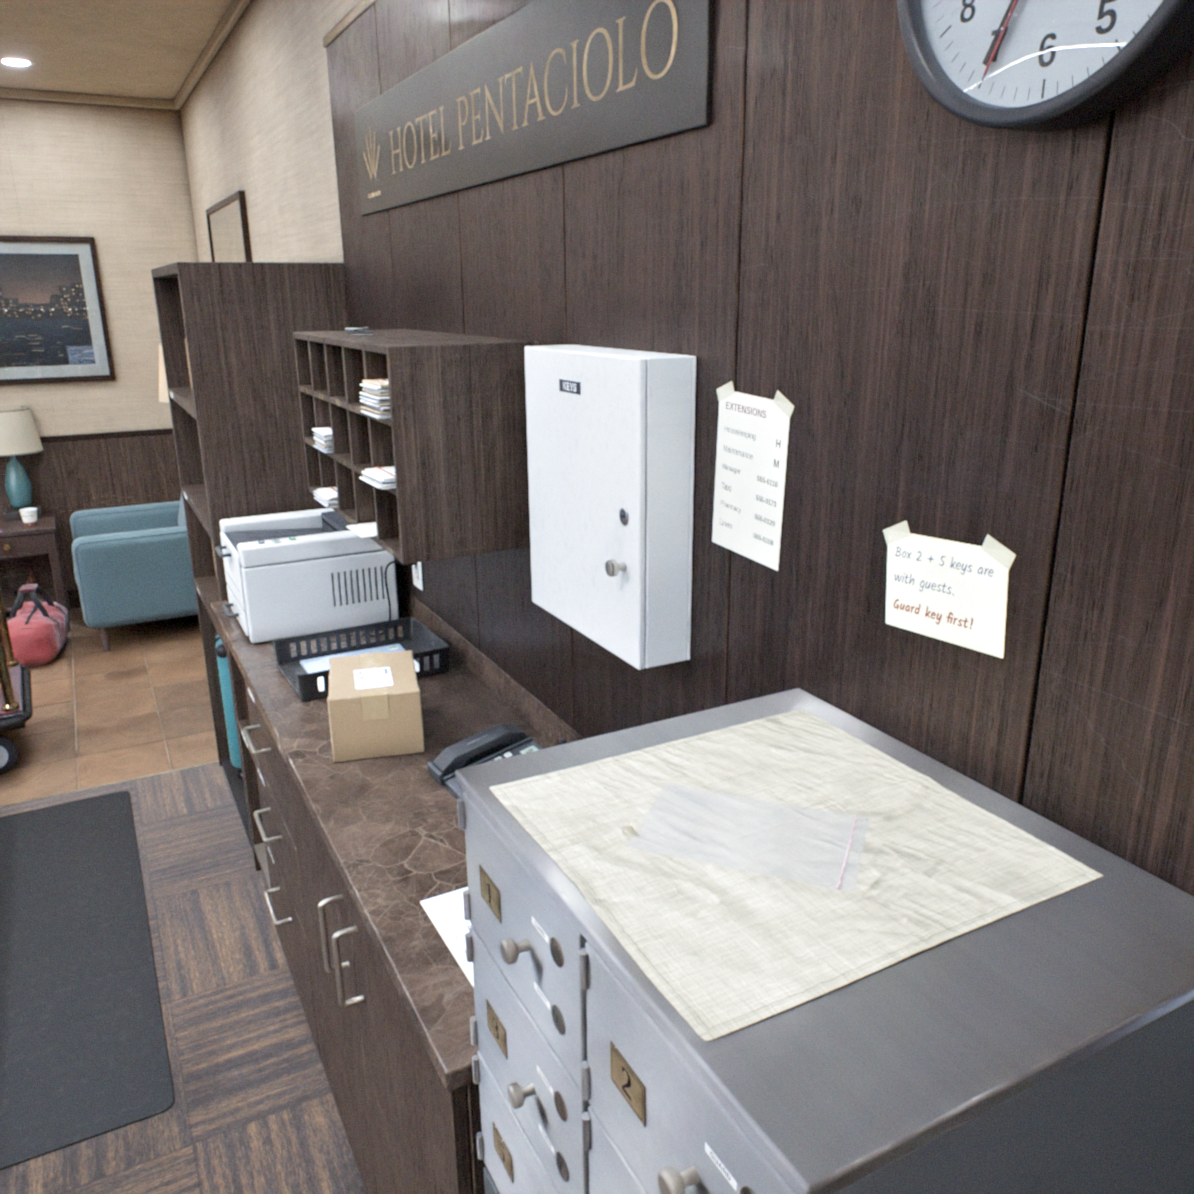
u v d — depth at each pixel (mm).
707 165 1186
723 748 1017
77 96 5070
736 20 1099
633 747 1024
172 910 2895
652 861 815
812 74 1006
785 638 1187
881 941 715
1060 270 791
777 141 1069
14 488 5285
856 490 1039
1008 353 846
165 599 5024
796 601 1157
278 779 2096
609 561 1327
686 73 1183
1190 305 704
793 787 936
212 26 3841
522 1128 976
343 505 2033
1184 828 767
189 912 2885
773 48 1052
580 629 1500
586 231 1476
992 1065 601
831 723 1077
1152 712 777
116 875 3063
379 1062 1517
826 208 1017
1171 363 723
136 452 5652
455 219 1939
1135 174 726
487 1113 1076
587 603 1464
